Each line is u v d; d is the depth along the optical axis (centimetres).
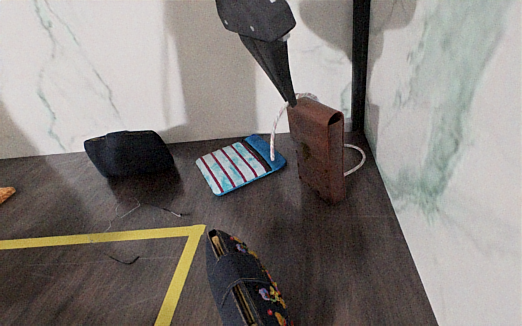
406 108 38.3
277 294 31.1
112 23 59.0
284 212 50.9
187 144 75.6
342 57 62.7
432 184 31.8
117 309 39.4
